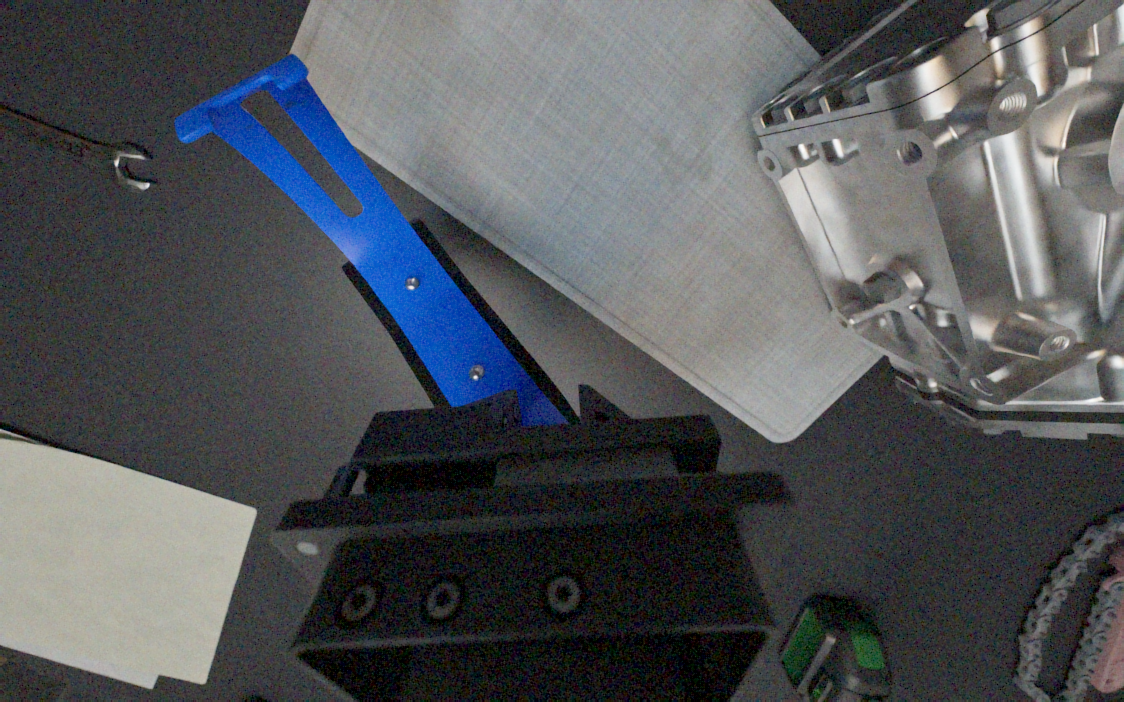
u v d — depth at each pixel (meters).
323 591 0.070
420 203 0.266
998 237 0.157
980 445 0.352
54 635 0.400
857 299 0.271
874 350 0.312
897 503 0.373
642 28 0.233
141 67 0.235
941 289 0.192
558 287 0.287
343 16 0.227
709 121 0.252
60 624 0.395
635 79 0.242
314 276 0.281
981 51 0.125
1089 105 0.130
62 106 0.240
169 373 0.304
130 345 0.295
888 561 0.400
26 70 0.233
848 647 0.371
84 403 0.311
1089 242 0.153
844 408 0.334
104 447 0.326
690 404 0.328
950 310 0.196
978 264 0.161
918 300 0.208
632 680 0.062
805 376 0.319
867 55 0.176
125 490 0.339
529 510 0.075
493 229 0.271
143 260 0.274
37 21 0.225
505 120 0.248
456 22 0.229
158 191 0.259
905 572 0.406
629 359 0.312
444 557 0.072
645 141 0.254
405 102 0.243
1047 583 0.412
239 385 0.309
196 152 0.251
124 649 0.410
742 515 0.074
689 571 0.067
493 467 0.096
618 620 0.062
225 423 0.321
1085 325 0.170
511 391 0.144
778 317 0.300
